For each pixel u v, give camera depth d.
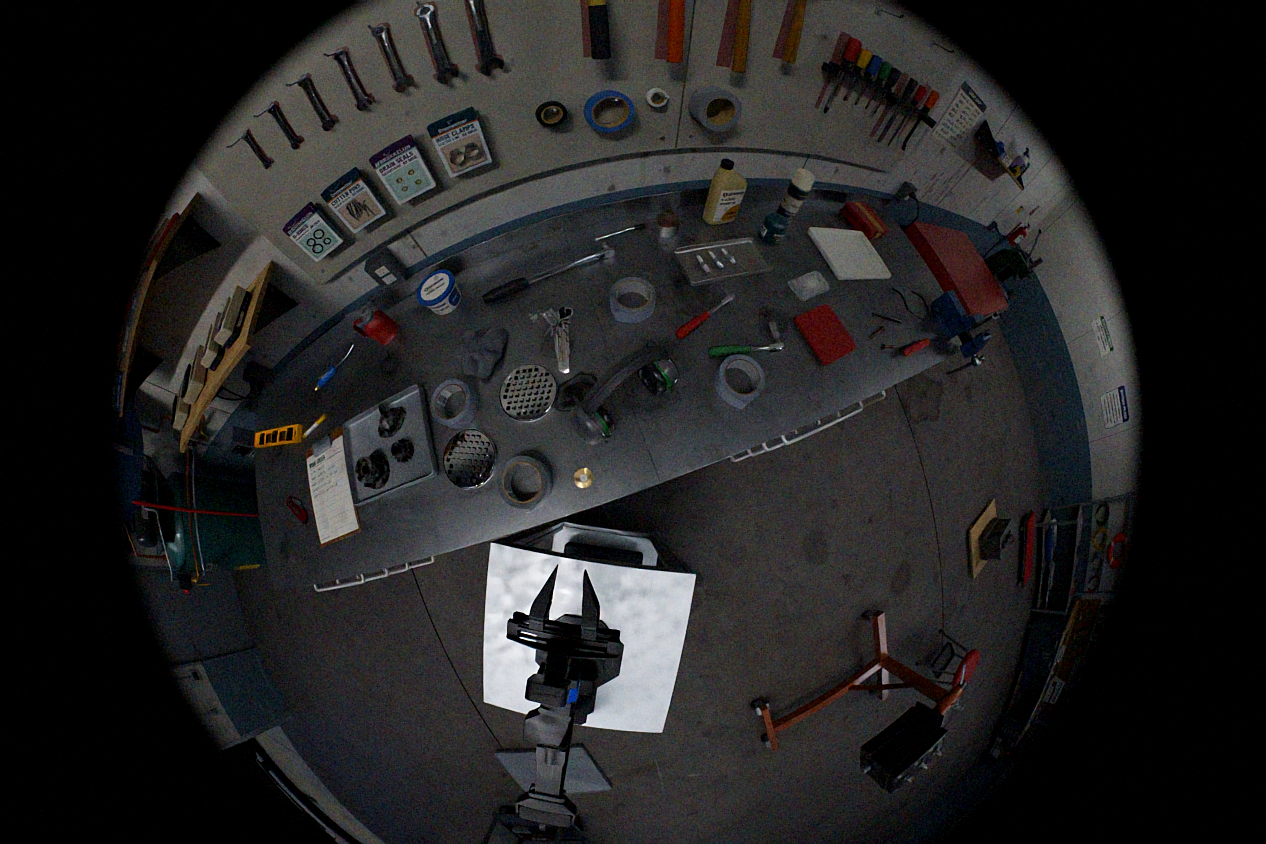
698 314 0.745
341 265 0.506
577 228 0.799
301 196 0.265
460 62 0.207
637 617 0.650
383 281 0.625
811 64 0.272
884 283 0.793
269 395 0.701
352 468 0.660
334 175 0.285
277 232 0.286
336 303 0.621
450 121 0.310
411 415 0.692
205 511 0.408
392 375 0.717
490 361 0.689
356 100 0.159
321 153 0.215
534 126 0.424
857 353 0.736
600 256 0.759
